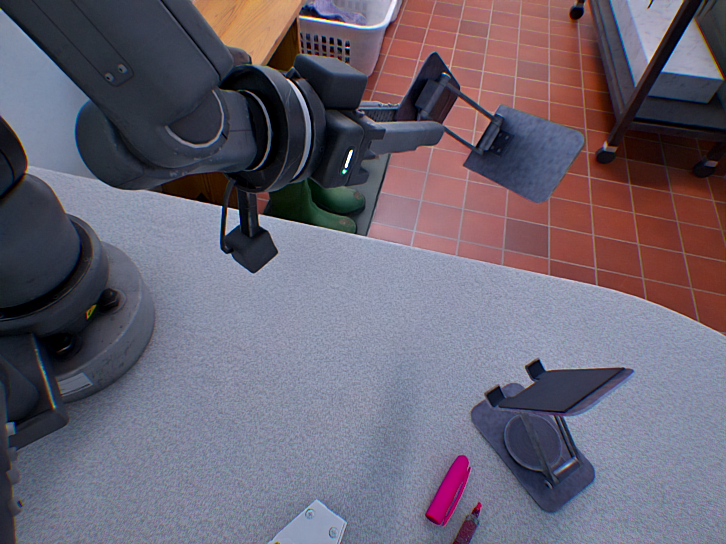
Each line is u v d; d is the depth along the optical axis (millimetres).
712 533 391
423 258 542
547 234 1761
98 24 166
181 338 471
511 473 411
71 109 1292
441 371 463
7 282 343
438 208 1813
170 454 408
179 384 444
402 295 512
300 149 273
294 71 282
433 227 1756
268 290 508
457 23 2622
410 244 1705
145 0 173
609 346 487
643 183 1944
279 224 562
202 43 188
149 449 410
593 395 324
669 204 1880
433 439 425
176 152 205
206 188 1658
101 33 169
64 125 1280
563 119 2166
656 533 389
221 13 1662
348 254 541
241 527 379
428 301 509
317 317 492
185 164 220
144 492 390
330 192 1729
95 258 398
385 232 1732
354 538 378
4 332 362
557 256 1703
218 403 435
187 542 371
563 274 1658
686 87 1864
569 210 1837
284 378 452
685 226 1816
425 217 1783
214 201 1700
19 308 367
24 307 368
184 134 204
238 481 398
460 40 2521
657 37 1981
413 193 1853
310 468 406
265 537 375
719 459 426
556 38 2576
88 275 388
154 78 177
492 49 2483
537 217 1809
